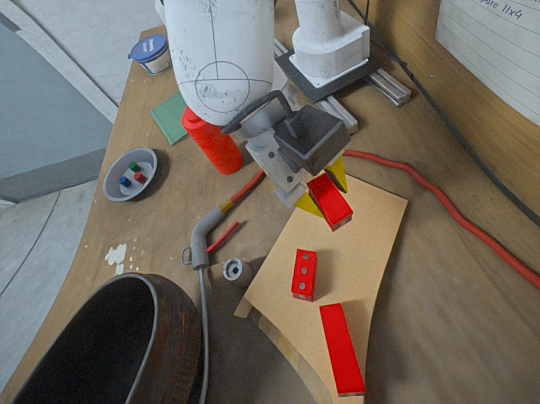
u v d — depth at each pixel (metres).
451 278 0.365
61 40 1.091
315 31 0.541
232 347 0.373
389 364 0.336
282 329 0.337
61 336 0.305
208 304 0.410
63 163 1.598
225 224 0.484
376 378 0.334
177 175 0.578
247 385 0.353
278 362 0.354
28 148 1.474
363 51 0.598
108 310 0.341
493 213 0.399
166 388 0.275
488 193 0.415
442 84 0.494
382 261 0.370
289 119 0.205
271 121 0.250
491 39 0.350
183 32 0.185
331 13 0.518
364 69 0.594
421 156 0.476
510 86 0.345
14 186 1.666
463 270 0.367
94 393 0.335
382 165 0.483
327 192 0.307
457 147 0.470
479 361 0.333
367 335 0.325
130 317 0.359
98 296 0.321
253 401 0.347
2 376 1.246
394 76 0.607
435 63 0.496
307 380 0.342
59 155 1.548
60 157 1.561
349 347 0.298
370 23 0.813
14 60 1.124
